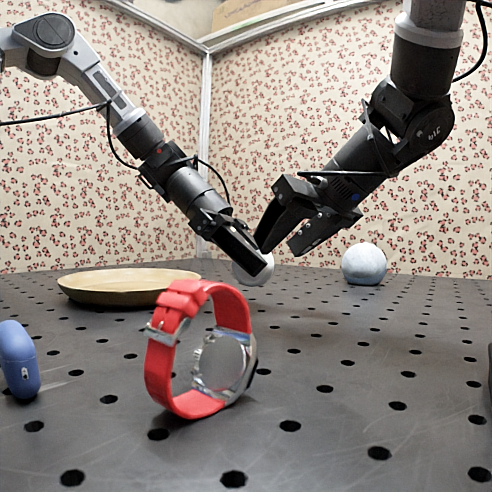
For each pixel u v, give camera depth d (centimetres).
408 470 11.1
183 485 10.8
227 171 113.3
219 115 114.7
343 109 86.4
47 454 11.2
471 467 10.3
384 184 81.0
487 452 11.0
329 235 38.8
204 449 13.4
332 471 11.7
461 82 65.7
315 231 37.7
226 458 12.8
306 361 24.7
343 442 13.8
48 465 10.5
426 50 18.6
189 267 88.7
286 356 25.8
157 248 104.4
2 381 16.9
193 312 15.6
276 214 33.8
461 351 24.4
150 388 15.3
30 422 13.4
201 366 19.7
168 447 13.3
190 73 110.6
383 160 27.2
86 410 15.6
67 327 30.3
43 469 10.1
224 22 127.0
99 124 82.3
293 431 16.2
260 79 103.0
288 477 11.5
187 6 138.4
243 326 19.1
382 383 20.1
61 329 29.4
